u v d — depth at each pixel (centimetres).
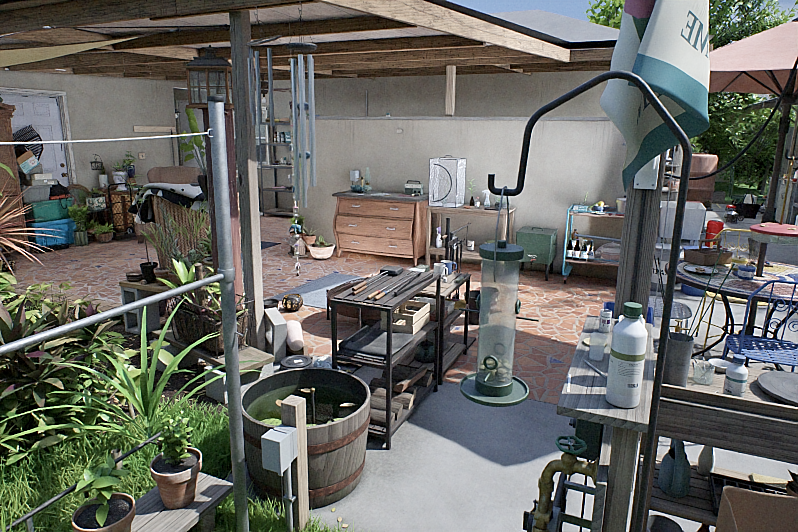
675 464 170.7
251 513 231.6
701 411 156.4
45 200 741.2
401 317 317.5
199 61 366.9
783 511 131.0
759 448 152.3
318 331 454.0
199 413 297.3
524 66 703.2
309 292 559.3
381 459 278.9
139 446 211.1
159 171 825.1
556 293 569.0
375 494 252.2
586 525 133.1
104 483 176.0
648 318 313.5
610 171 604.0
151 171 812.5
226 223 184.7
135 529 199.0
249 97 339.6
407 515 238.7
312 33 419.7
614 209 610.4
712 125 1507.0
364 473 267.4
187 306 369.6
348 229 689.3
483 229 676.5
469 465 274.9
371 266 670.7
